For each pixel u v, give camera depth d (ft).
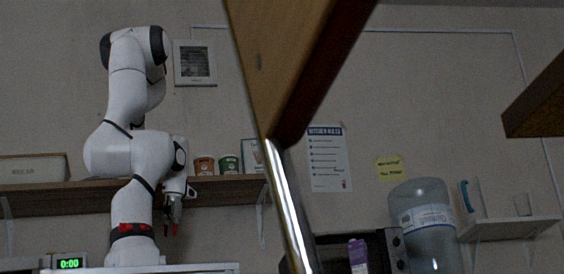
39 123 9.152
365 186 10.028
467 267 9.931
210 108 9.884
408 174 10.294
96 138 5.771
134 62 6.057
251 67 1.432
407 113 10.727
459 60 11.407
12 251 8.435
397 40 11.247
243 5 1.431
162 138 5.905
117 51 6.076
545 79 2.245
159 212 9.085
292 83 1.242
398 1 11.467
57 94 9.377
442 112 10.903
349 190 9.924
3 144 8.923
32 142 9.028
